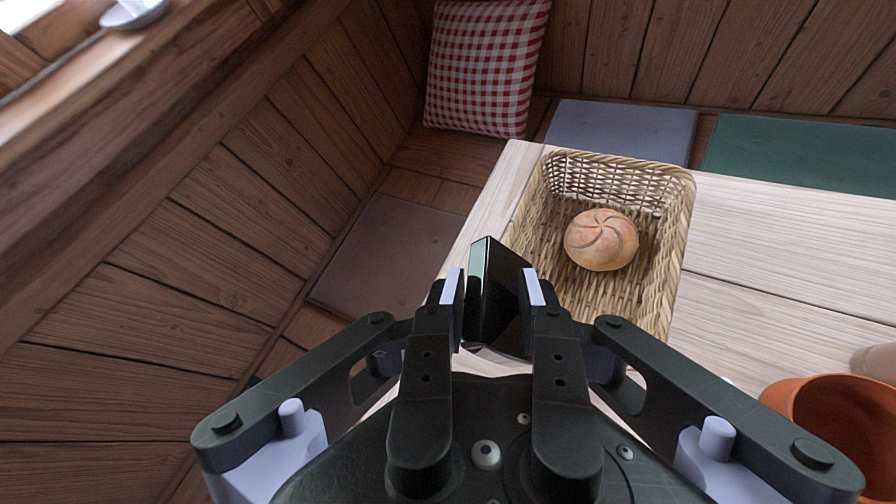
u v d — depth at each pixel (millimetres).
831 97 789
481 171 992
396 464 56
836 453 64
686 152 835
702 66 847
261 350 876
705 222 459
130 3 553
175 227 659
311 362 93
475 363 441
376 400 109
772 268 413
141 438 700
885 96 753
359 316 827
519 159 588
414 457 57
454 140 1081
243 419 75
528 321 123
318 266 965
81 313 583
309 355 96
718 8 753
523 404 78
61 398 591
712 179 487
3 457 556
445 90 1018
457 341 129
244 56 720
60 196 540
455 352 131
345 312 843
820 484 59
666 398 84
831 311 381
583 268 464
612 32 876
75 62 551
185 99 652
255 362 863
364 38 915
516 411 76
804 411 342
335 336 104
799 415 341
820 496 60
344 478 62
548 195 514
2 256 526
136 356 658
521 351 150
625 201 489
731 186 475
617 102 998
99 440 647
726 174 776
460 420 74
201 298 729
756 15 737
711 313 405
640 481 60
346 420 99
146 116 598
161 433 728
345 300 855
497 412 76
